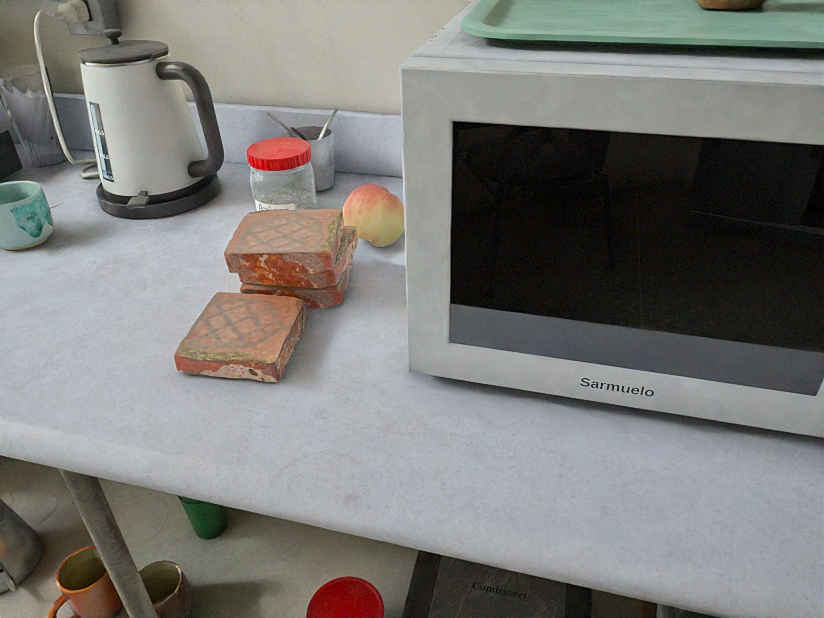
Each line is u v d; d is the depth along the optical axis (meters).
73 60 1.109
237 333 0.654
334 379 0.633
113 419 0.593
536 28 0.524
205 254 0.849
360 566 1.106
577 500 0.505
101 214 0.958
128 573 0.756
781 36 0.444
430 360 0.601
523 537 0.480
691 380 0.537
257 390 0.622
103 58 0.845
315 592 0.970
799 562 0.456
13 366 0.661
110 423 0.588
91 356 0.672
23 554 1.092
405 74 0.459
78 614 1.011
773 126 0.414
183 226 0.919
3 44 1.129
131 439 0.571
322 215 0.751
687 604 0.452
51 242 0.887
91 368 0.655
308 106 1.040
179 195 0.950
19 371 0.654
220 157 0.919
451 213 0.513
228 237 0.888
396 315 0.722
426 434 0.568
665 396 0.552
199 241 0.880
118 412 0.600
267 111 1.044
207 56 1.039
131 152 0.899
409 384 0.624
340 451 0.553
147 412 0.599
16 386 0.635
